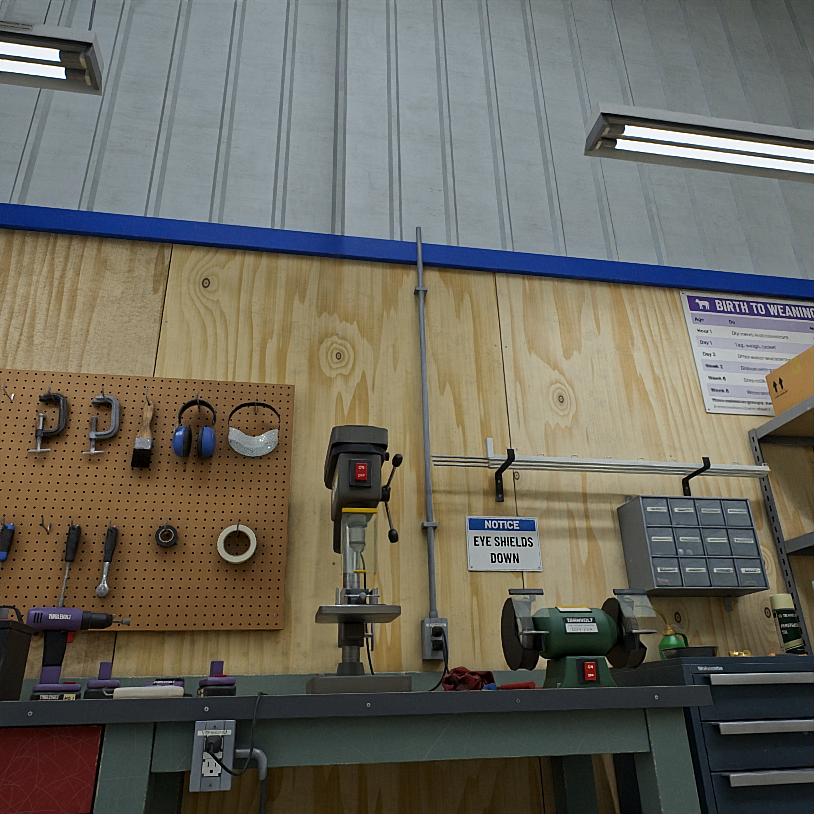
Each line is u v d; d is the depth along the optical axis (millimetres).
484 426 2389
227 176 2628
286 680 1912
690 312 2765
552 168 2938
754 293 2863
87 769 1245
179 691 1400
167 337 2308
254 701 1306
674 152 2202
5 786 1213
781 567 2358
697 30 3570
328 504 2173
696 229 2972
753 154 2277
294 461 2210
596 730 1436
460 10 3287
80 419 2105
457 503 2253
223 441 2159
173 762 1275
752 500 2462
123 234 2411
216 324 2362
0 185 2431
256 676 1902
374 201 2710
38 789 1220
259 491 2114
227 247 2492
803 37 3688
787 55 3624
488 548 2204
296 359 2362
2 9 2742
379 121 2892
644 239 2891
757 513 2444
